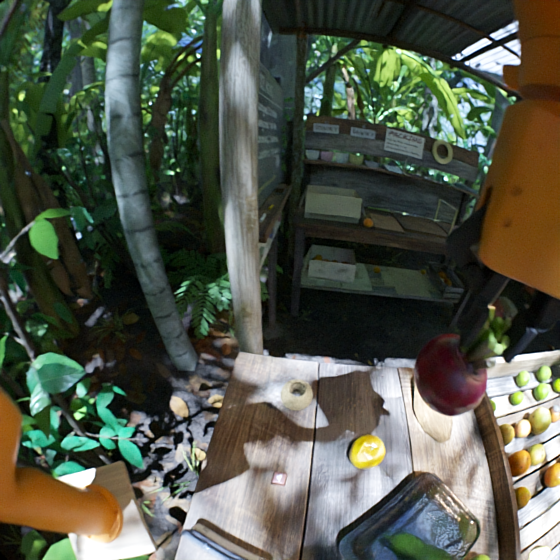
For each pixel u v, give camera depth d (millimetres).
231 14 228
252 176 437
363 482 302
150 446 798
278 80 807
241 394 469
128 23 302
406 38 1010
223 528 225
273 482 299
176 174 2886
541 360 421
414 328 1744
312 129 1488
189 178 3518
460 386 135
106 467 256
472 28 517
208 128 1413
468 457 293
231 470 324
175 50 1661
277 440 384
